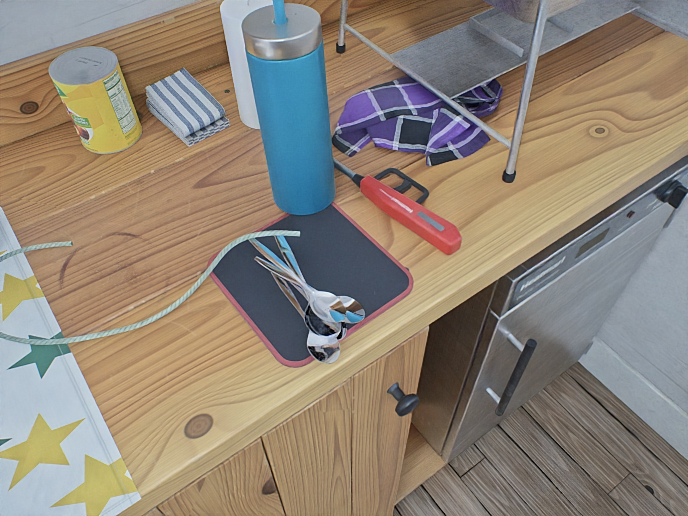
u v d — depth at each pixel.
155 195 0.676
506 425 1.429
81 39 0.723
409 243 0.626
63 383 0.525
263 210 0.659
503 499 1.320
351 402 0.621
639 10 0.839
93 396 0.517
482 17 0.814
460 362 0.951
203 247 0.625
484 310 0.811
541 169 0.698
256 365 0.535
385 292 0.581
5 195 0.678
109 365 0.536
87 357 0.542
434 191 0.676
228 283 0.590
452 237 0.603
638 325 1.312
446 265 0.607
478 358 0.893
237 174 0.697
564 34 0.793
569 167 0.699
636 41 0.871
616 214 0.799
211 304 0.578
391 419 0.743
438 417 1.146
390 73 0.827
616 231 0.851
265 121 0.567
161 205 0.666
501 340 0.864
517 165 0.702
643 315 1.285
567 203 0.661
